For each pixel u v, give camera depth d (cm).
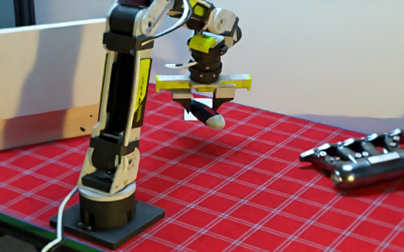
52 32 153.4
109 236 127.8
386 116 169.0
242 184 149.2
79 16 206.2
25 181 148.6
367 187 149.1
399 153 147.8
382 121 170.0
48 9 211.3
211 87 153.6
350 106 172.8
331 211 140.0
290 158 160.6
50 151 161.4
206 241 129.6
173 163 157.3
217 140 168.4
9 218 136.6
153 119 178.7
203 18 138.7
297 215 138.4
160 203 141.5
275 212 139.3
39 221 134.7
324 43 170.1
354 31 165.1
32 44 152.4
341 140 169.7
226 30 148.7
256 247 128.2
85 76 160.7
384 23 160.8
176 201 142.4
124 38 122.5
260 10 175.5
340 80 171.6
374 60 165.3
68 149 162.5
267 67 180.5
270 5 173.6
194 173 153.2
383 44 162.7
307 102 178.4
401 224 136.2
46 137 165.1
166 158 159.4
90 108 167.1
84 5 203.7
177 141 167.5
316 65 173.3
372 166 145.1
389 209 141.1
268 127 175.7
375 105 169.3
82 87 161.4
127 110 130.7
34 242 137.1
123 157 127.4
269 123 177.9
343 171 144.4
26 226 134.8
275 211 139.6
